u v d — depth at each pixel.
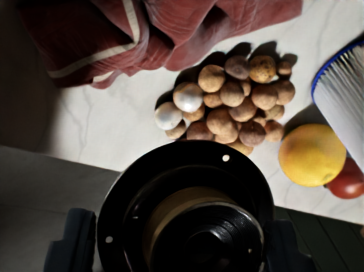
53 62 0.430
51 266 0.214
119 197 0.255
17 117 0.513
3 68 0.465
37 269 2.628
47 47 0.425
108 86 0.491
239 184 0.262
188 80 0.563
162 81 0.549
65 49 0.423
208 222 0.243
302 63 0.612
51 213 2.324
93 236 0.247
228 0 0.497
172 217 0.232
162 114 0.558
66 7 0.421
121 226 0.256
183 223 0.236
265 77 0.561
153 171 0.256
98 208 2.429
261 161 0.739
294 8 0.533
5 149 1.931
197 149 0.259
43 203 2.251
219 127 0.567
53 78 0.444
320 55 0.613
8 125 0.516
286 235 0.241
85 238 0.230
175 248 0.242
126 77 0.527
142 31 0.405
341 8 0.567
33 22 0.424
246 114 0.583
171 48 0.446
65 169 2.138
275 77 0.613
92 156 0.597
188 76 0.558
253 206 0.266
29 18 0.423
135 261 0.256
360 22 0.596
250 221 0.242
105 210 0.254
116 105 0.551
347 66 0.611
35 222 2.330
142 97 0.556
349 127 0.603
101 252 0.259
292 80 0.629
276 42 0.569
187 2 0.423
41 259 2.573
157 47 0.440
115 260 0.262
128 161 0.628
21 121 0.519
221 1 0.495
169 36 0.446
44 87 0.497
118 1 0.392
